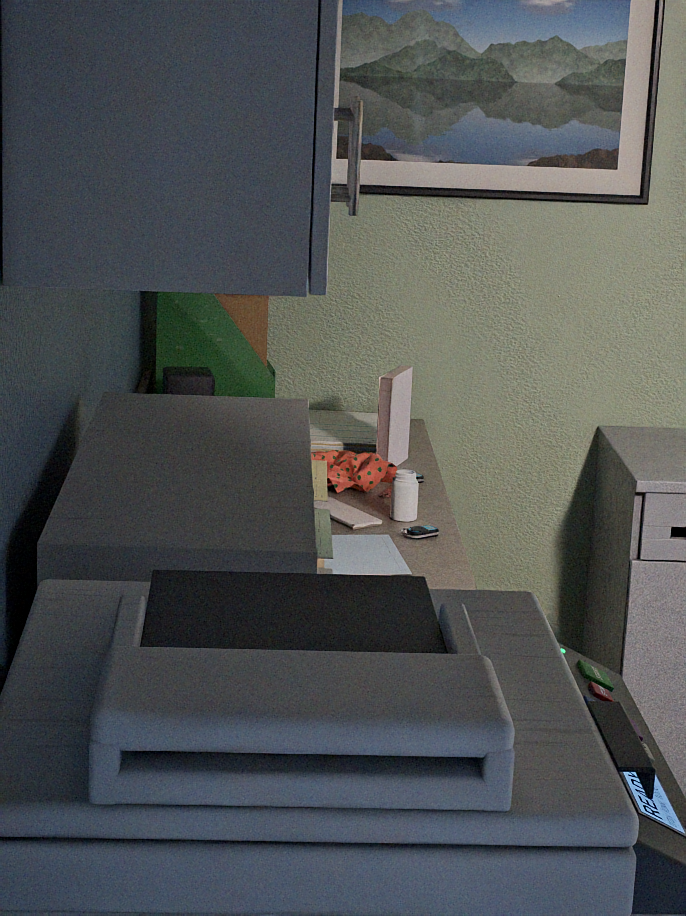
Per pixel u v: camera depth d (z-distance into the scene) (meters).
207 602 1.476
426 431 3.968
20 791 1.190
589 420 4.095
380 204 3.961
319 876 1.193
